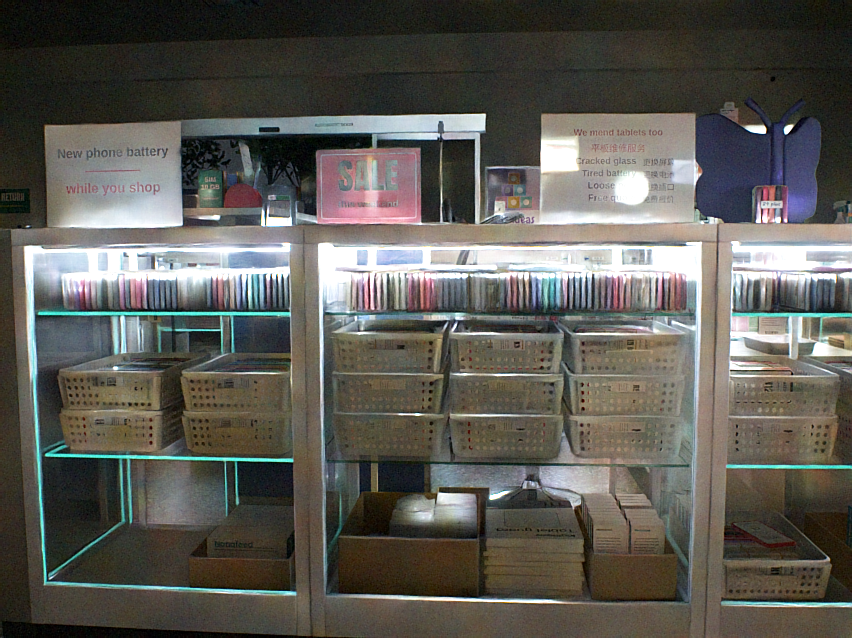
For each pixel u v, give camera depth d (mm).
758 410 1720
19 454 1689
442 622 1651
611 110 9418
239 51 9541
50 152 1709
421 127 9448
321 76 9621
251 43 9523
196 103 9773
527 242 1573
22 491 1696
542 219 1633
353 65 9457
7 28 8857
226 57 9559
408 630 1658
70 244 1640
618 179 1621
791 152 1779
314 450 1638
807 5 8155
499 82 9486
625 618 1622
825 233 1527
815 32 9037
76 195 1710
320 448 1637
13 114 9955
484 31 9254
